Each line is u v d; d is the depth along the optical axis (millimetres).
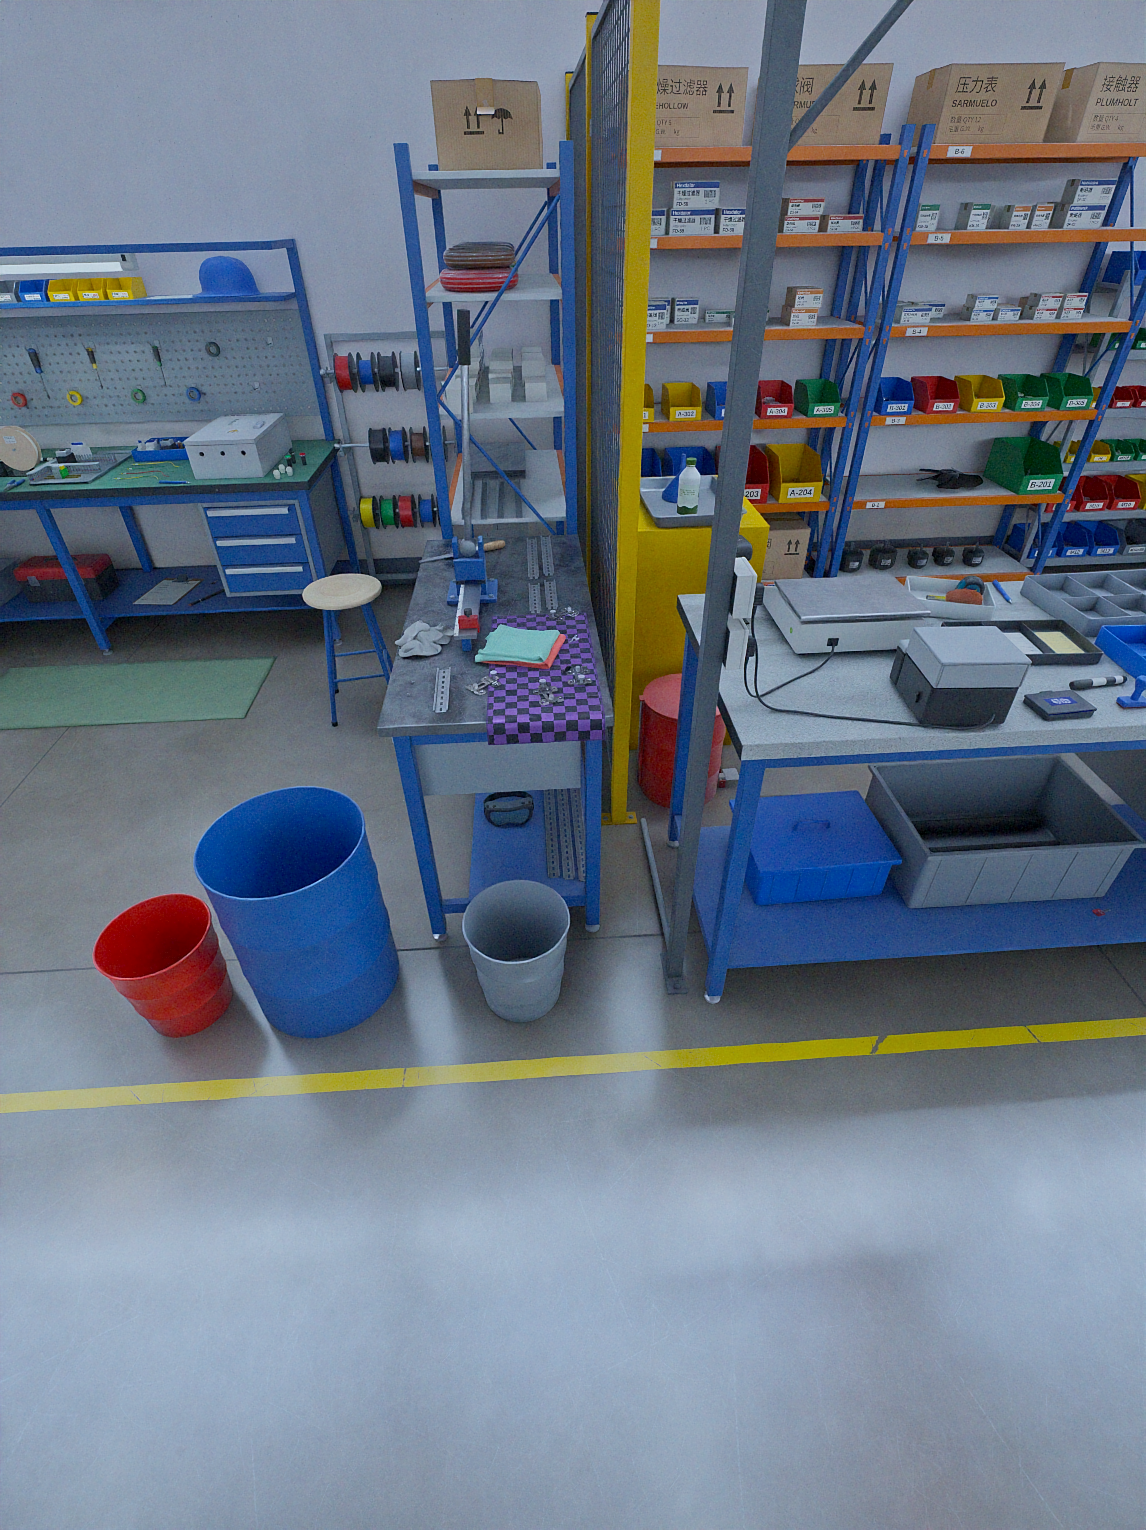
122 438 3690
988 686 1379
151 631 3811
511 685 1782
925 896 1980
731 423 1147
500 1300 1435
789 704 1514
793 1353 1360
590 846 1953
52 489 3103
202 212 3162
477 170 2046
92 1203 1587
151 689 3327
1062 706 1459
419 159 3101
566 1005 1970
